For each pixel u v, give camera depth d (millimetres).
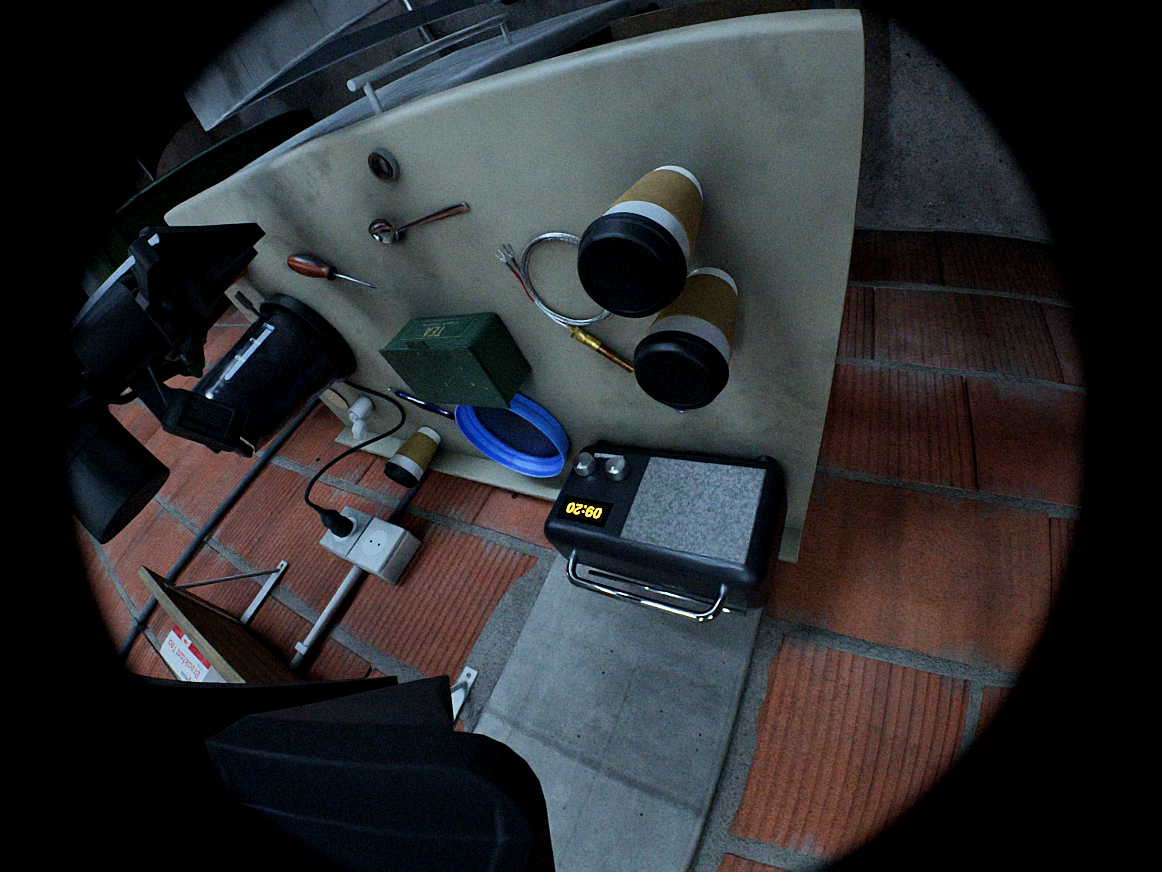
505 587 692
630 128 286
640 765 471
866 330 820
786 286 328
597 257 250
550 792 475
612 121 286
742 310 361
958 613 484
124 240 967
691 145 279
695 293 312
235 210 537
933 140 827
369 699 55
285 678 602
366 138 373
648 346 293
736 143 266
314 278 588
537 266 414
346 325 652
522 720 537
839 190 261
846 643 507
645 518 479
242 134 1263
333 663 679
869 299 872
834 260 297
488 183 364
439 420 777
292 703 72
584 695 539
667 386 310
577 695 541
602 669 554
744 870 387
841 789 412
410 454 777
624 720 508
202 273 261
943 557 532
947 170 857
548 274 417
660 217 239
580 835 438
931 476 605
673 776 455
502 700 560
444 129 339
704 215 313
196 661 587
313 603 771
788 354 375
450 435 809
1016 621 450
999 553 508
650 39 244
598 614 602
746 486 457
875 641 499
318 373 674
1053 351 661
